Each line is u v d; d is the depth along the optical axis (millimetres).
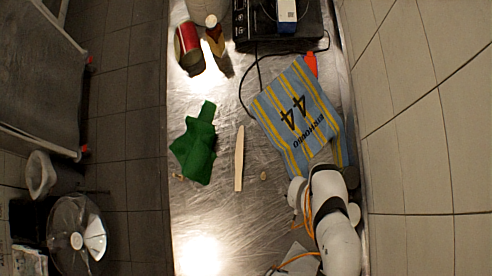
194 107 985
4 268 1025
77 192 1415
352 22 835
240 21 989
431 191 460
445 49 382
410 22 492
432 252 445
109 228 1725
